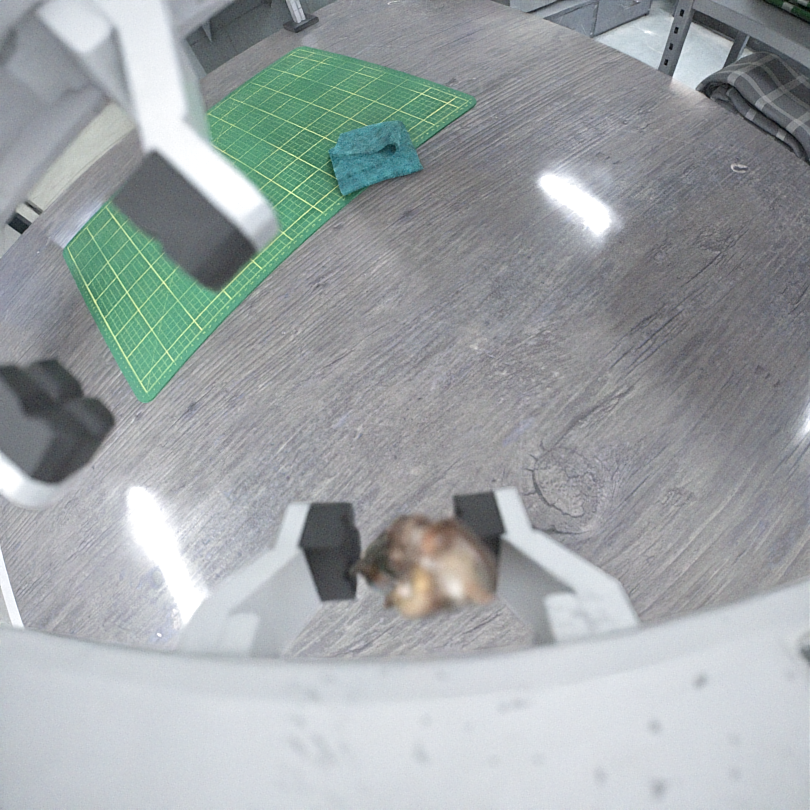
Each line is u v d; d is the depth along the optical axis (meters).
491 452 0.341
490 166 0.432
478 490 0.333
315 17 0.622
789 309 0.328
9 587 0.384
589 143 0.424
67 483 0.053
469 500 0.087
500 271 0.388
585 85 0.459
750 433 0.305
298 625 0.078
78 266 0.517
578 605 0.057
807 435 0.293
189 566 0.353
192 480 0.378
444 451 0.347
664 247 0.369
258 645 0.057
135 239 0.503
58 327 0.489
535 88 0.468
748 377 0.319
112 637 0.343
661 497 0.306
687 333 0.341
